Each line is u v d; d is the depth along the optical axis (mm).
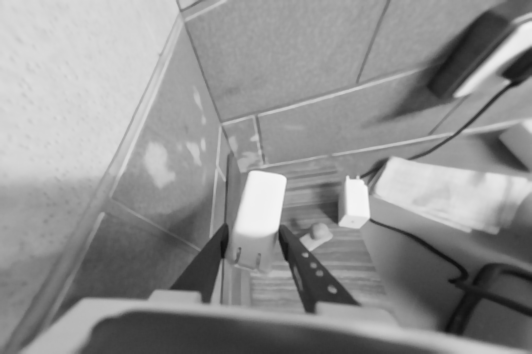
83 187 113
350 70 356
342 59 341
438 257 331
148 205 167
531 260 309
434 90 366
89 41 133
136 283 144
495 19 292
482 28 304
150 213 168
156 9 227
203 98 355
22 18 102
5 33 95
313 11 291
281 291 365
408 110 425
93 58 134
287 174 501
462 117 443
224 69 358
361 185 373
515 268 299
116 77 151
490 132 412
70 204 106
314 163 496
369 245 364
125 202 142
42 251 93
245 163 599
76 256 109
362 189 358
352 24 304
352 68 353
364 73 361
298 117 442
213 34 315
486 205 344
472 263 319
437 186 377
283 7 288
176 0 289
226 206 408
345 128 466
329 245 381
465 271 303
